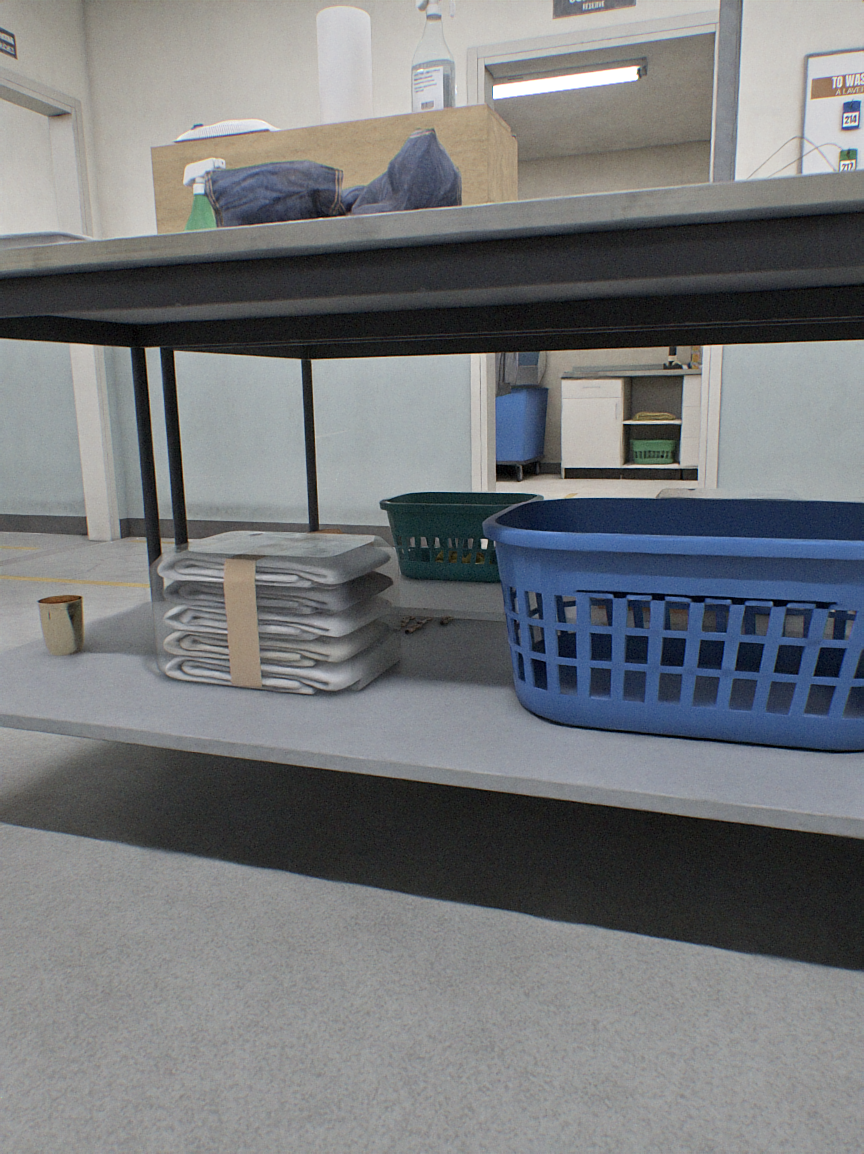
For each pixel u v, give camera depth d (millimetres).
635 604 1538
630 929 1190
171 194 1974
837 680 1106
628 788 1051
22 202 4601
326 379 4237
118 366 4603
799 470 3631
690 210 878
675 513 1504
